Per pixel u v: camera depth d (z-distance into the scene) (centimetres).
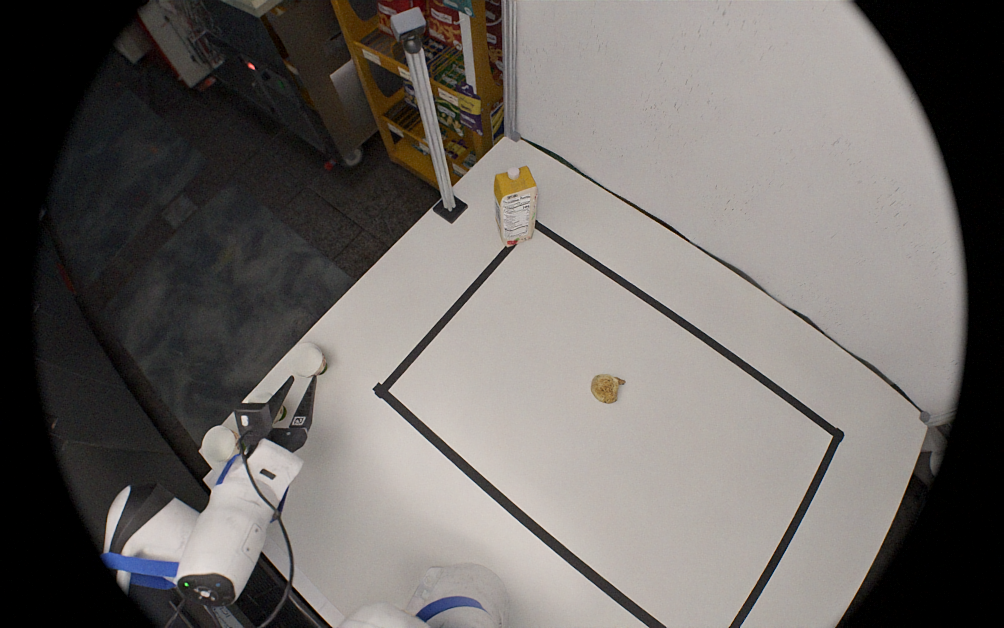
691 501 71.3
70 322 141.5
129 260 177.7
